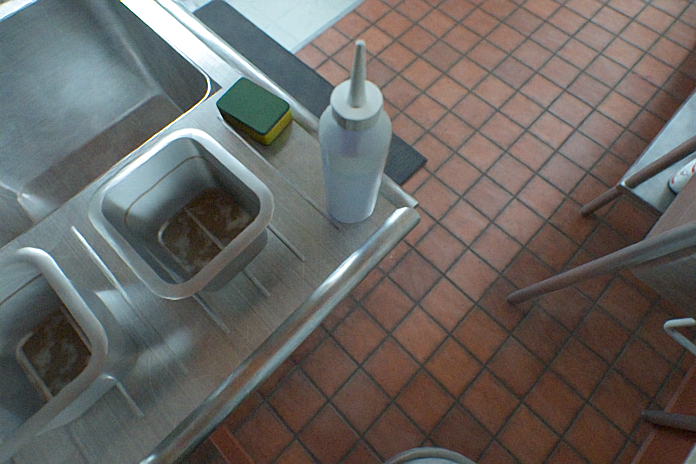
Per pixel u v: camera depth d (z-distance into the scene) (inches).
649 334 50.46
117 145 34.22
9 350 16.29
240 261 16.62
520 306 52.17
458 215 57.35
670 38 69.36
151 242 17.28
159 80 33.86
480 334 50.92
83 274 17.95
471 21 71.97
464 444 46.22
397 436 46.69
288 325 16.66
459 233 56.29
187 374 16.21
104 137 34.57
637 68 66.96
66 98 30.56
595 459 45.35
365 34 71.33
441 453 45.78
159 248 17.55
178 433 15.20
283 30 72.15
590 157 60.56
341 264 17.86
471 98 65.34
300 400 48.41
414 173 60.18
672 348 49.75
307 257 18.02
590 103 64.41
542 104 64.56
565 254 54.76
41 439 15.42
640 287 52.77
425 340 50.79
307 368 49.81
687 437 41.94
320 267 17.83
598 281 53.21
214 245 18.32
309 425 47.35
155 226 18.26
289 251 18.15
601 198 52.05
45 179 33.07
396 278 53.98
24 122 29.46
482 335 50.86
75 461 15.10
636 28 70.42
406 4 74.00
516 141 62.05
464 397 48.14
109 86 32.52
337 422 47.40
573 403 47.61
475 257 54.88
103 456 15.15
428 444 46.30
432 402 48.00
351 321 51.92
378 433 46.85
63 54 28.25
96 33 28.94
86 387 12.39
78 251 18.39
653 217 56.61
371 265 17.84
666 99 64.38
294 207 19.00
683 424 41.08
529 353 49.91
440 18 72.43
